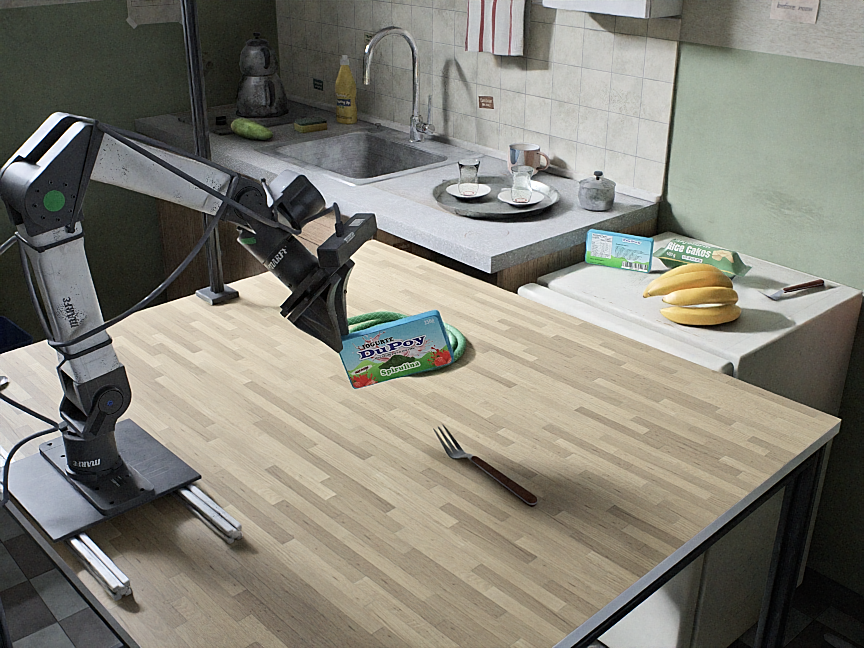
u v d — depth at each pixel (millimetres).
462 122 2875
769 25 2046
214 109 3396
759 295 1992
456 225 2220
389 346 1291
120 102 3221
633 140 2403
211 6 3328
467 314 1716
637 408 1406
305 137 3008
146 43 3215
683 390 1456
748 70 2115
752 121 2143
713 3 2134
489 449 1303
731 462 1273
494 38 2582
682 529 1139
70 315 1087
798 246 2141
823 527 2295
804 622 2277
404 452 1296
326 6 3238
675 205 2370
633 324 1867
